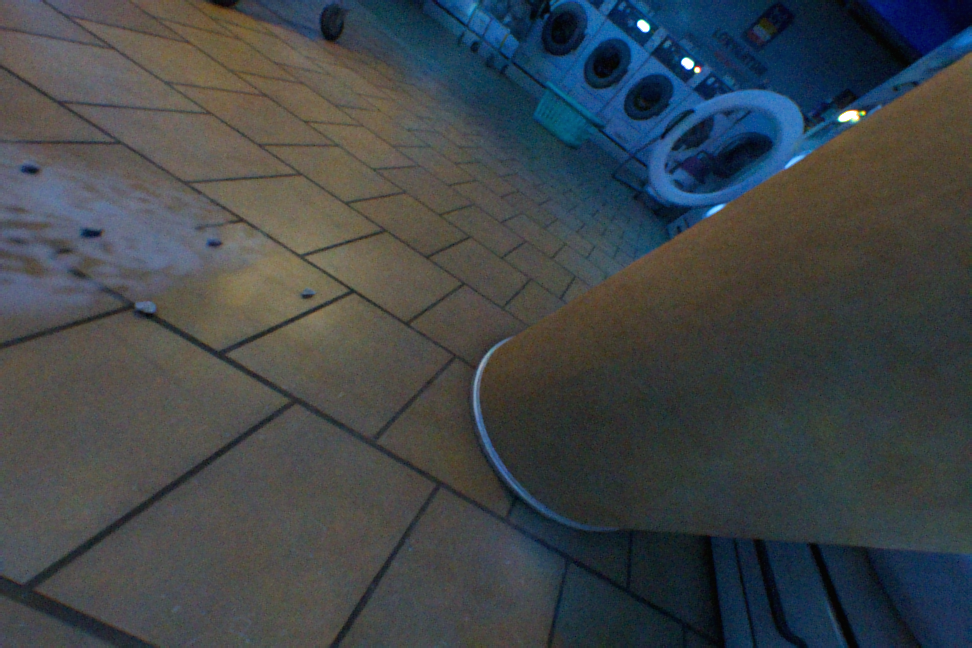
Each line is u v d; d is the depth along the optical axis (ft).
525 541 1.184
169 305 1.083
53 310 0.919
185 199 1.386
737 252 0.705
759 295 0.635
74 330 0.914
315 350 1.246
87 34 1.746
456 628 0.921
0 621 0.592
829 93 13.138
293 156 1.990
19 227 1.007
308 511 0.921
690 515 0.863
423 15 11.418
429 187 2.689
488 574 1.052
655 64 11.211
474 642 0.922
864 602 1.131
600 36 11.228
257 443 0.962
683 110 11.775
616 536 1.402
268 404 1.044
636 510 0.967
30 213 1.048
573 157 7.889
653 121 12.307
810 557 1.318
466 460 1.272
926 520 0.559
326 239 1.669
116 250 1.107
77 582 0.659
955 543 0.581
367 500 1.013
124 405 0.867
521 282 2.443
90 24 1.812
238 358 1.087
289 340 1.218
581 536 1.315
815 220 0.601
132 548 0.721
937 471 0.502
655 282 0.873
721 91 11.078
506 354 1.441
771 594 1.225
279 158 1.905
